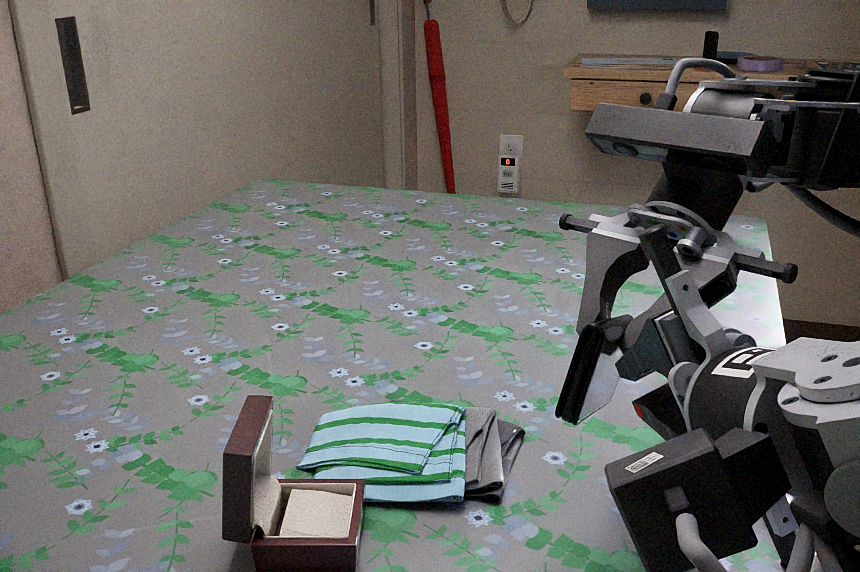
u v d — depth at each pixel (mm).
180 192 1445
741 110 593
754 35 2246
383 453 658
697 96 620
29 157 1088
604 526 608
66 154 1134
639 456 325
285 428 735
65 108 1123
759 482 313
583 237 1192
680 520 287
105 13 1217
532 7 2385
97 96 1218
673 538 311
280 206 1349
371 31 2319
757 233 1198
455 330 915
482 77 2501
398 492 632
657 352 413
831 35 2192
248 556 583
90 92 1203
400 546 591
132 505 637
